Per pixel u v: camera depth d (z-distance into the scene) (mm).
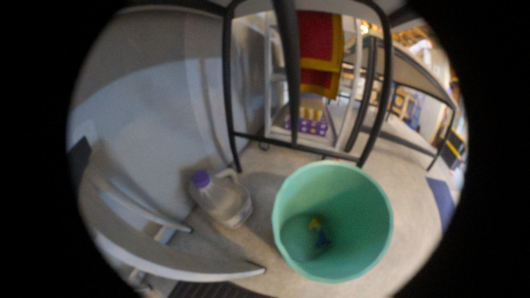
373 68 346
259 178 538
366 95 443
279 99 1261
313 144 560
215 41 287
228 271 104
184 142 313
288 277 178
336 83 316
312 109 557
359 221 190
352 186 235
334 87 328
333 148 527
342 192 262
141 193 166
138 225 125
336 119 1168
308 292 113
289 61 83
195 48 234
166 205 247
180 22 135
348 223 229
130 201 83
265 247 278
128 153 137
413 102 1182
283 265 219
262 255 253
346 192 252
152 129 199
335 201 286
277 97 1171
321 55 264
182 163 315
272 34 669
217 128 455
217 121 445
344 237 210
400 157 578
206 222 338
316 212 352
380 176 473
